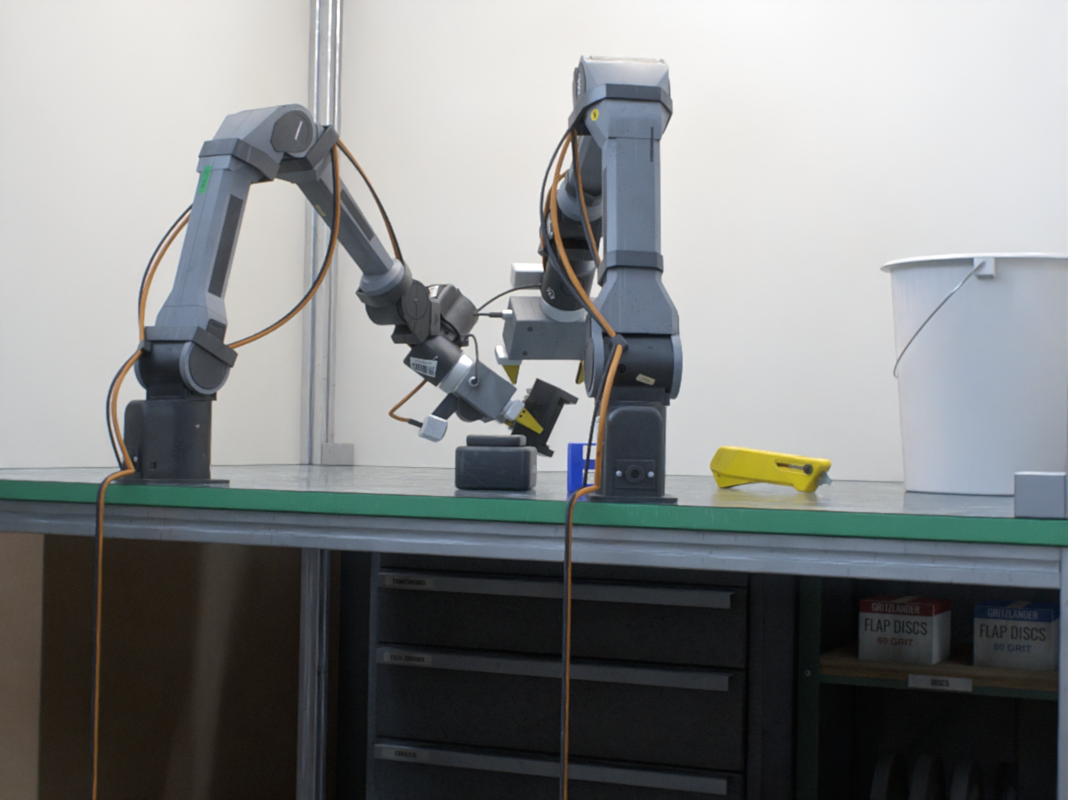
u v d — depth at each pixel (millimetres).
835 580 3152
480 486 1775
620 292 1591
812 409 2510
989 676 2763
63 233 2316
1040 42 2385
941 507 1557
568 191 1886
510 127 2730
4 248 2216
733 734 2724
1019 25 2398
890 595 3039
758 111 2556
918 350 1970
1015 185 2395
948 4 2441
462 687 2912
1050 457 1913
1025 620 2851
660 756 2771
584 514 1535
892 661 2917
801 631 2880
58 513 1801
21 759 2494
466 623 2912
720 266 2576
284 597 3137
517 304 2019
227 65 2645
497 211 2736
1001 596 3216
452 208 2771
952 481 1940
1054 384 1908
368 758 3002
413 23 2810
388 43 2829
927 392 1961
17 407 2240
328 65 2830
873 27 2486
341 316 2854
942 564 1417
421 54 2802
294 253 2815
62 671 2532
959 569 1404
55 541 2513
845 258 2495
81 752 2577
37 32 2267
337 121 2854
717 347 2575
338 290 2858
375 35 2840
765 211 2548
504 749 2885
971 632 3236
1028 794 3189
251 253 2707
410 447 2793
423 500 1604
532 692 2861
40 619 2489
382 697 2971
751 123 2560
